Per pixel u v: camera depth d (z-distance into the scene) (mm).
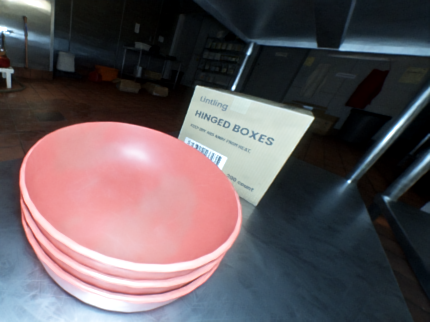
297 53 4246
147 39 4738
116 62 4421
